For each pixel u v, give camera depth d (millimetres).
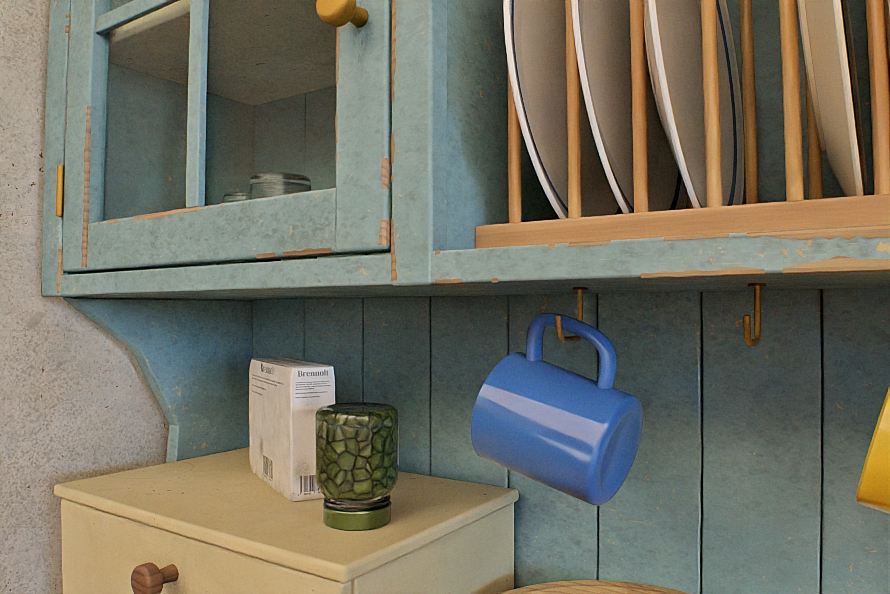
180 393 808
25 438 701
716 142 397
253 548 499
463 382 719
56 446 728
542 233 449
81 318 755
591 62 438
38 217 717
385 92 449
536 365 478
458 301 724
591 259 369
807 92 487
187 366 817
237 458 795
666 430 602
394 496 631
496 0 511
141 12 612
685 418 594
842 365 527
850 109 331
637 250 356
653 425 609
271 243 505
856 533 518
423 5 433
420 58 433
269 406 666
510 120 472
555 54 501
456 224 459
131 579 537
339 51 471
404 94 440
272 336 877
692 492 589
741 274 328
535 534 669
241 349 885
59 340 734
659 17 420
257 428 705
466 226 470
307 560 470
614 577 625
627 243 359
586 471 425
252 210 518
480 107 488
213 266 542
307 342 843
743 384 568
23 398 701
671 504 598
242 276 522
